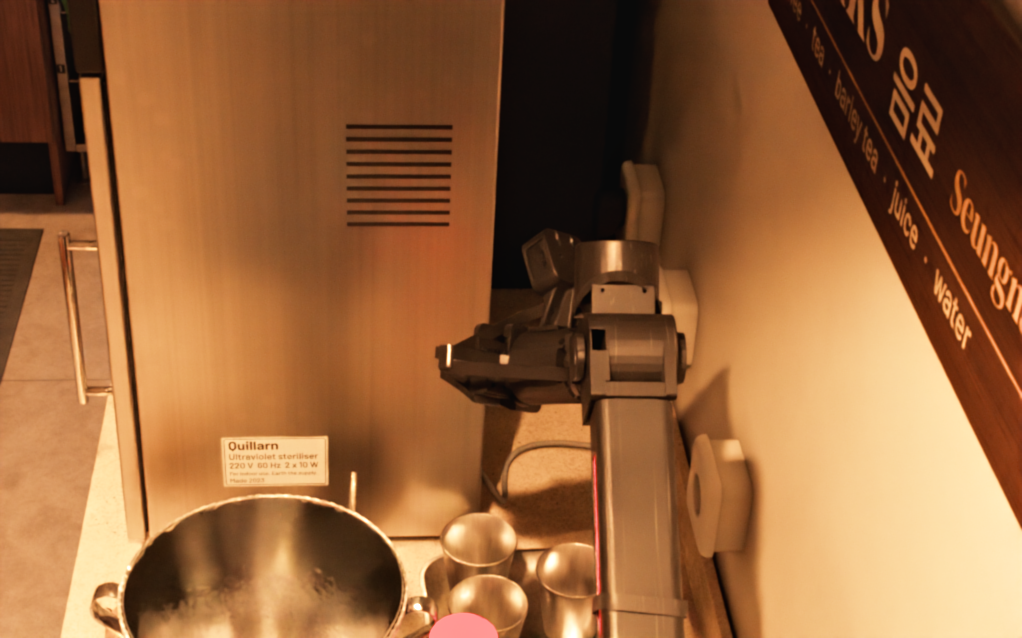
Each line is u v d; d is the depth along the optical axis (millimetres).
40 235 3815
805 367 1312
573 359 1180
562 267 1280
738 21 1535
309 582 1492
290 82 1409
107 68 1391
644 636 1067
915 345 1056
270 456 1631
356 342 1563
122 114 1415
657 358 1141
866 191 1115
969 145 930
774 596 1414
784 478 1378
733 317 1559
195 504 1659
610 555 1088
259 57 1394
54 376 3403
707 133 1670
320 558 1477
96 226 1475
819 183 1270
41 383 3382
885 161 1075
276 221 1484
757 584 1473
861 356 1168
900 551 1088
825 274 1255
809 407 1301
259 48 1390
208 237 1488
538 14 1915
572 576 1627
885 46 1075
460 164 1465
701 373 1703
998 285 888
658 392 1130
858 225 1173
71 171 4041
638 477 1110
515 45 1935
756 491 1474
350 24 1383
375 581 1443
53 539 3017
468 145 1455
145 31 1374
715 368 1637
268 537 1474
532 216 2066
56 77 3852
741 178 1524
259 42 1387
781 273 1383
